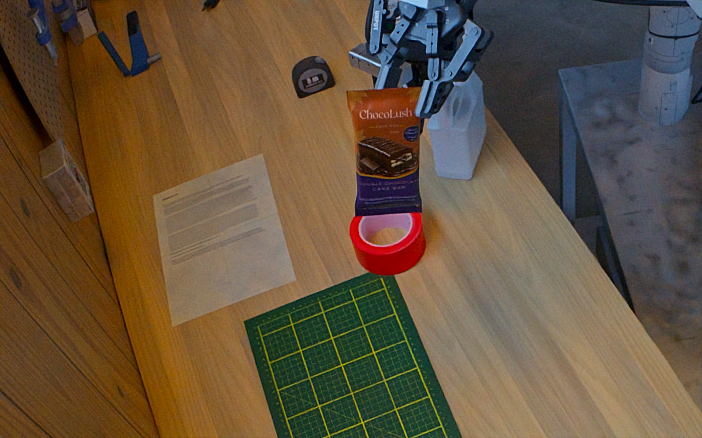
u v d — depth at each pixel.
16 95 1.029
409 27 0.780
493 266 1.303
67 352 0.907
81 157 1.415
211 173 1.401
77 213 1.152
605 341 1.246
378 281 1.292
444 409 1.201
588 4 2.871
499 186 1.369
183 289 1.300
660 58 1.494
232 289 1.297
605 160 1.616
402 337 1.251
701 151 1.625
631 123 1.657
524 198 1.359
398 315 1.266
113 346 1.145
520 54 2.757
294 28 1.560
